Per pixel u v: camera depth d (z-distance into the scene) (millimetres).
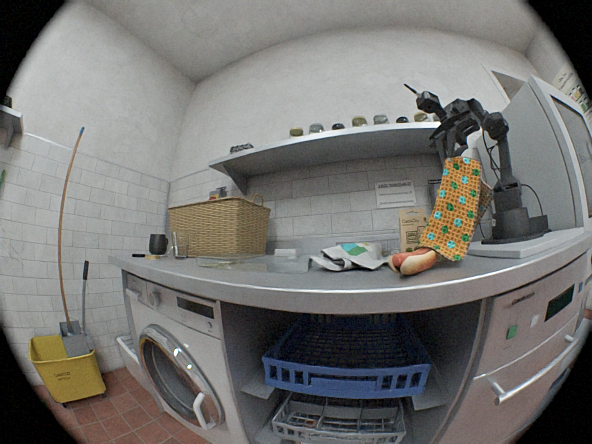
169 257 661
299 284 256
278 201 993
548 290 95
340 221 870
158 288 447
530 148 260
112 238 847
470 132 243
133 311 517
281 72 1146
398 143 701
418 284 185
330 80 998
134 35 663
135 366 553
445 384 204
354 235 840
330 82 996
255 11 854
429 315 403
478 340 166
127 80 805
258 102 1162
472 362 158
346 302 207
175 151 1430
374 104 884
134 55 769
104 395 276
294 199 963
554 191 172
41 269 290
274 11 875
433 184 685
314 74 1046
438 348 299
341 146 759
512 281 125
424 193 749
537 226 208
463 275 173
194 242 708
